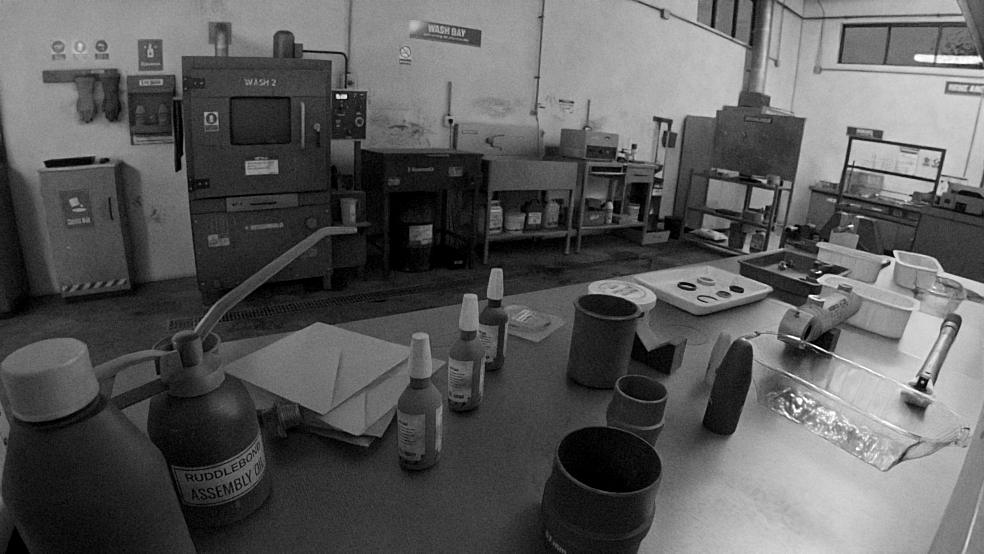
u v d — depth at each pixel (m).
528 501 0.357
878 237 1.214
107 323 2.470
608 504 0.269
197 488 0.285
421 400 0.365
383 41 3.589
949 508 0.300
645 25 5.006
